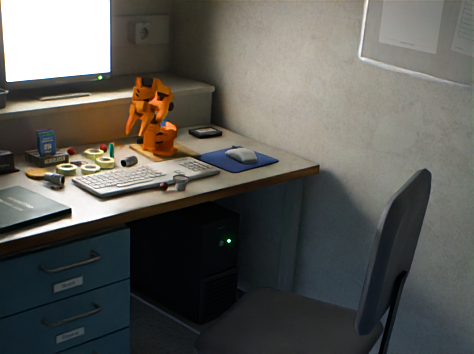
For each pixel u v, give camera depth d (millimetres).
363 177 2771
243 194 3169
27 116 2505
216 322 2381
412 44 2476
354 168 2784
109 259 2314
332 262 2982
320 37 2704
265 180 2642
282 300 2542
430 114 2529
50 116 2577
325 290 3049
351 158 2778
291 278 3070
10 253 2091
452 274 2662
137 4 2969
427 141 2566
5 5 2403
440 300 2726
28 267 2118
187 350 3141
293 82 2837
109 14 2675
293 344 2319
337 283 2999
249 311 2454
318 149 2859
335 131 2786
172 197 2393
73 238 2215
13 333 2167
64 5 2543
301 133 2885
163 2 3050
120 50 2993
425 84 2508
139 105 2500
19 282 2116
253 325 2386
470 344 2703
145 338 3182
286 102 2885
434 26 2411
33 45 2519
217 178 2579
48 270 2129
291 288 3096
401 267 2221
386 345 2314
